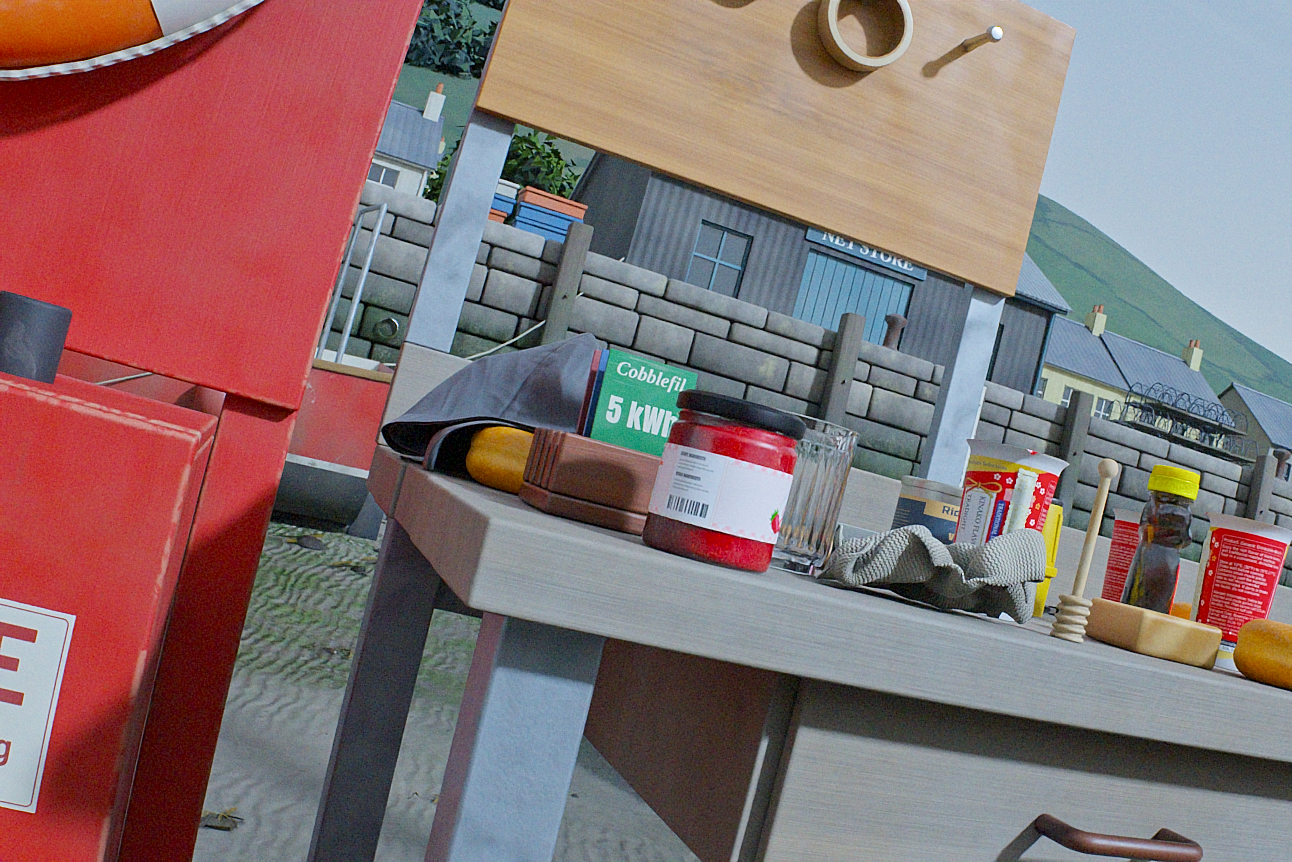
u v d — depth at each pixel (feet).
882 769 2.134
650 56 3.684
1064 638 2.423
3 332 2.386
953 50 4.115
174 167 3.047
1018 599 2.380
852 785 2.110
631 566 1.811
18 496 2.148
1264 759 2.510
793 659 1.923
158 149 3.028
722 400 1.981
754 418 1.981
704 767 2.258
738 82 3.804
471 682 1.943
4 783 2.140
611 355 2.334
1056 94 4.292
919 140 4.072
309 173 3.195
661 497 2.004
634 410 2.341
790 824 2.064
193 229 3.075
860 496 4.077
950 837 2.196
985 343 4.263
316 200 3.205
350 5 3.217
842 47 3.842
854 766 2.111
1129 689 2.199
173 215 3.052
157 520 2.259
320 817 3.277
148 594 2.254
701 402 1.994
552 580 1.763
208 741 3.178
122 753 2.240
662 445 2.358
